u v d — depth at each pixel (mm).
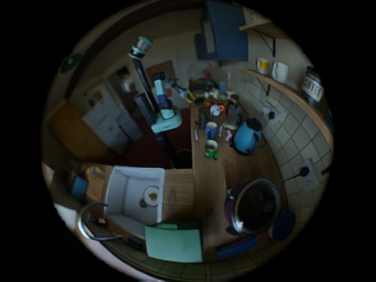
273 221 105
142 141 2084
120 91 2756
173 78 1845
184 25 567
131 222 398
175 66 1599
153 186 662
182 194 413
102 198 406
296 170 187
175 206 374
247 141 404
